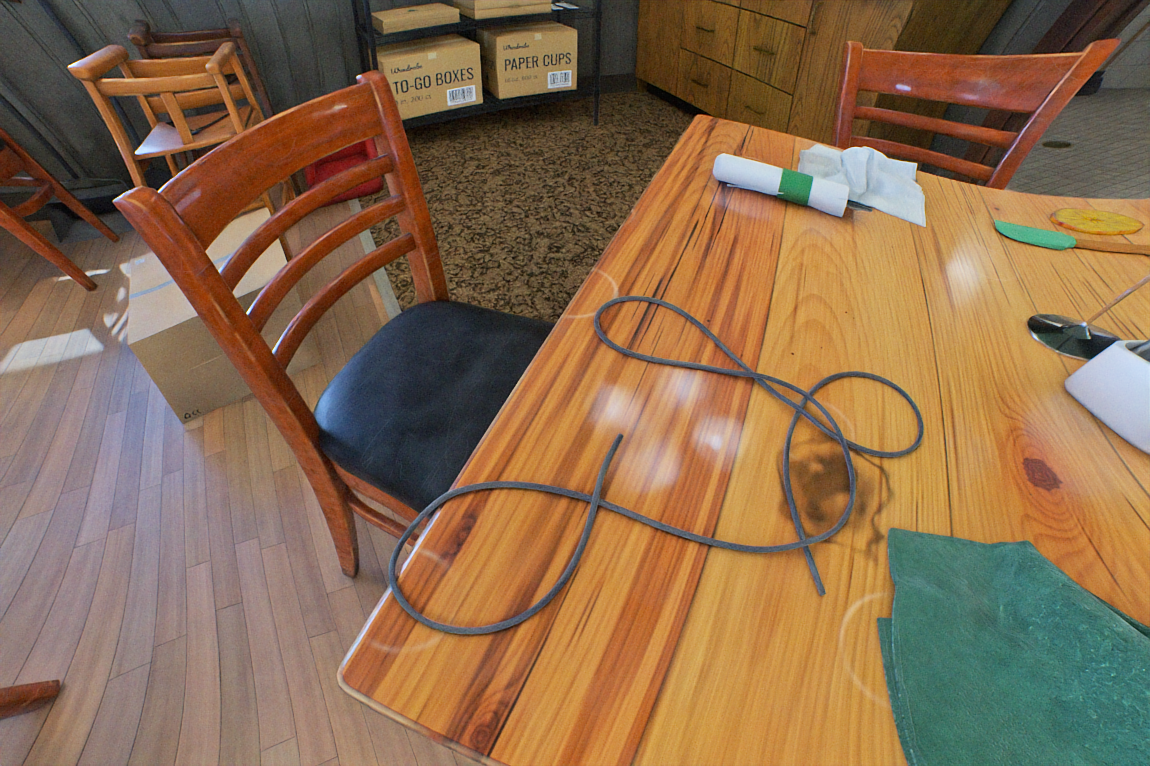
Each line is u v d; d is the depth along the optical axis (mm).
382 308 1677
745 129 800
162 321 1196
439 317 908
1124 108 3239
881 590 296
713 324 468
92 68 1316
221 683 891
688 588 307
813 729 243
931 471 357
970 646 264
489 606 301
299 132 683
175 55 1719
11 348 1568
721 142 753
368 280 1780
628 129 2681
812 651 274
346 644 967
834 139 1104
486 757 239
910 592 284
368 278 1788
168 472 1231
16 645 949
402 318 913
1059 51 1634
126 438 1304
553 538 332
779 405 405
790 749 237
